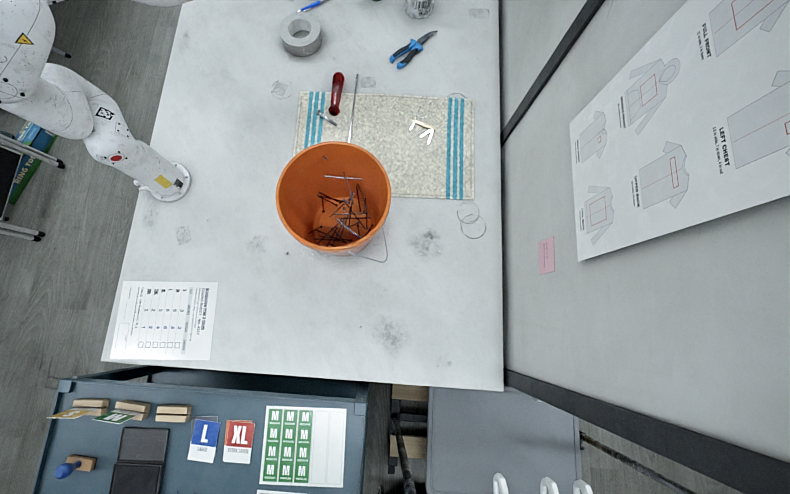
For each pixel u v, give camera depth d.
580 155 0.668
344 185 1.027
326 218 1.079
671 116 0.458
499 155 1.125
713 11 0.407
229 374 1.205
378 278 1.042
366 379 0.979
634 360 0.513
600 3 0.650
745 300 0.364
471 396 1.304
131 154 0.869
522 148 0.992
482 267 1.045
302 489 0.814
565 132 0.756
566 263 0.718
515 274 0.983
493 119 1.154
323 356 0.994
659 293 0.476
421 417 1.533
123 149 0.839
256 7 1.265
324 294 1.033
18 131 2.016
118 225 1.883
